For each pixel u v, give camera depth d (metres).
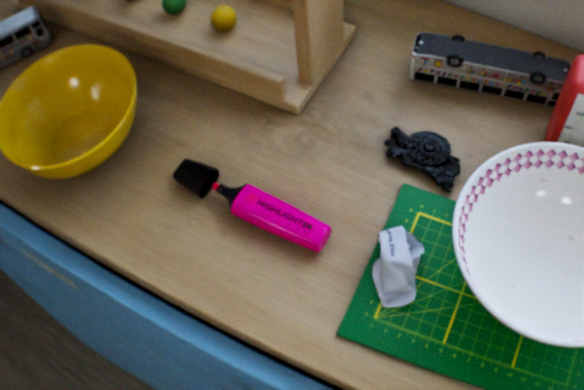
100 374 1.145
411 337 0.416
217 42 0.543
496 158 0.421
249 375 0.421
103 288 0.443
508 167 0.433
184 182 0.461
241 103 0.521
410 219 0.466
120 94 0.492
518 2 0.582
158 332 0.462
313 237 0.436
